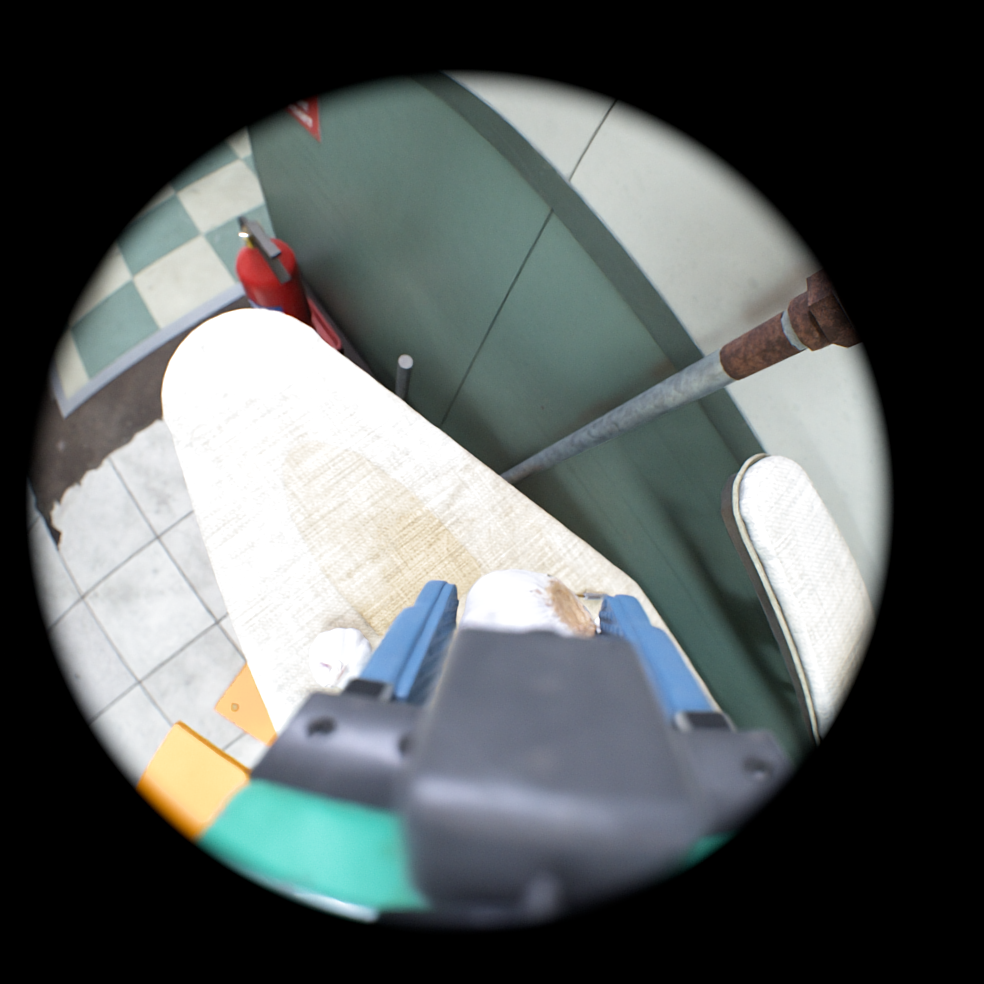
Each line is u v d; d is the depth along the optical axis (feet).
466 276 1.712
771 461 0.749
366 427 1.134
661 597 2.068
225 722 3.519
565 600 0.397
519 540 1.192
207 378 1.052
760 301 0.803
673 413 1.254
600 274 1.140
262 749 3.563
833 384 0.763
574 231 1.099
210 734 3.472
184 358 1.043
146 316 3.759
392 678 0.252
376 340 3.365
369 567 1.087
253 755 3.536
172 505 3.646
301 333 1.124
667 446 1.370
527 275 1.401
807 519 0.741
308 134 1.912
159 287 3.817
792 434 0.935
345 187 2.029
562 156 0.956
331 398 1.122
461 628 0.169
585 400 1.596
